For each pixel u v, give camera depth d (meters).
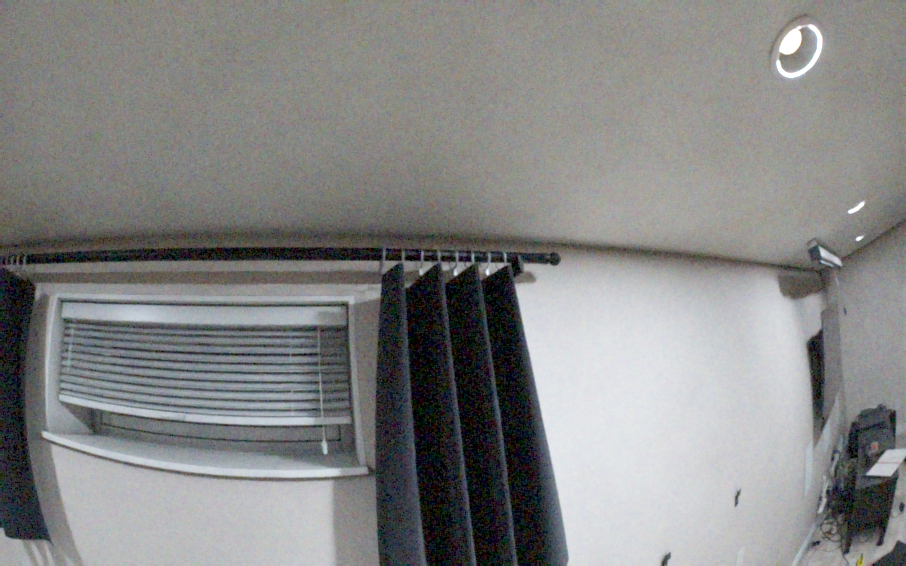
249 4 0.220
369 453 0.558
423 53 0.331
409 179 0.560
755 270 1.354
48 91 0.157
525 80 0.381
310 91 0.354
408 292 0.672
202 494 0.420
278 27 0.258
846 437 1.552
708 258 1.165
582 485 0.648
